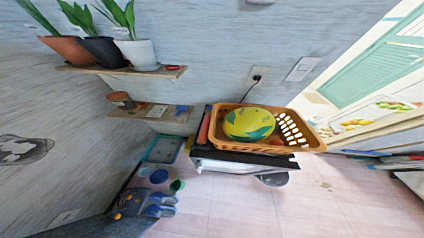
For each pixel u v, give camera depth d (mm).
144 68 418
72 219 618
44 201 502
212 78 556
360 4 291
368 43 1788
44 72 438
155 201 882
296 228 830
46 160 486
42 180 484
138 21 382
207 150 479
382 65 1589
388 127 783
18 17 365
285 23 342
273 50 412
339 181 1090
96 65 474
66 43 385
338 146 1092
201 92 655
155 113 703
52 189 522
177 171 1126
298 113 453
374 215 898
